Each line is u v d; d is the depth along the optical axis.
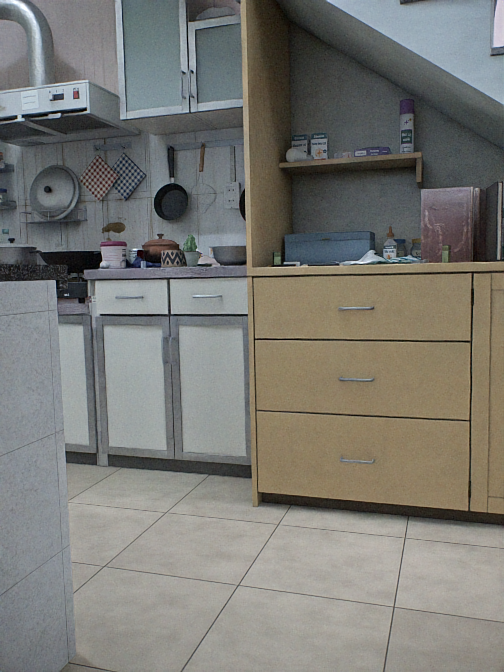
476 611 1.462
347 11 1.884
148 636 1.392
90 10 3.086
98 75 3.110
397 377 1.947
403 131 2.325
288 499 2.153
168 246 2.852
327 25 2.185
